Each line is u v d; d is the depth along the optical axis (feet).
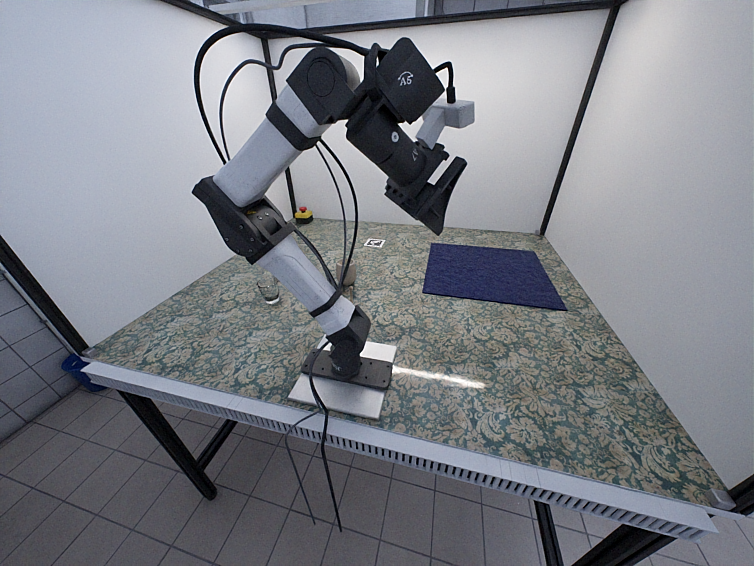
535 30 3.116
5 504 3.684
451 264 3.396
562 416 1.696
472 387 1.886
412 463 1.581
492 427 1.644
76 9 1.958
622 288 2.294
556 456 1.500
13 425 4.507
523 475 1.433
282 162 1.227
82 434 4.489
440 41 3.366
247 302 2.798
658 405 1.748
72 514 3.578
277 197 4.557
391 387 1.897
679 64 1.974
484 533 3.347
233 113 3.450
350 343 1.659
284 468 4.003
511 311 2.597
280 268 1.521
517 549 3.219
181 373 2.033
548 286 2.932
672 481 1.390
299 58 3.824
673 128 1.959
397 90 0.987
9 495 3.772
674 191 1.887
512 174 3.915
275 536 3.357
